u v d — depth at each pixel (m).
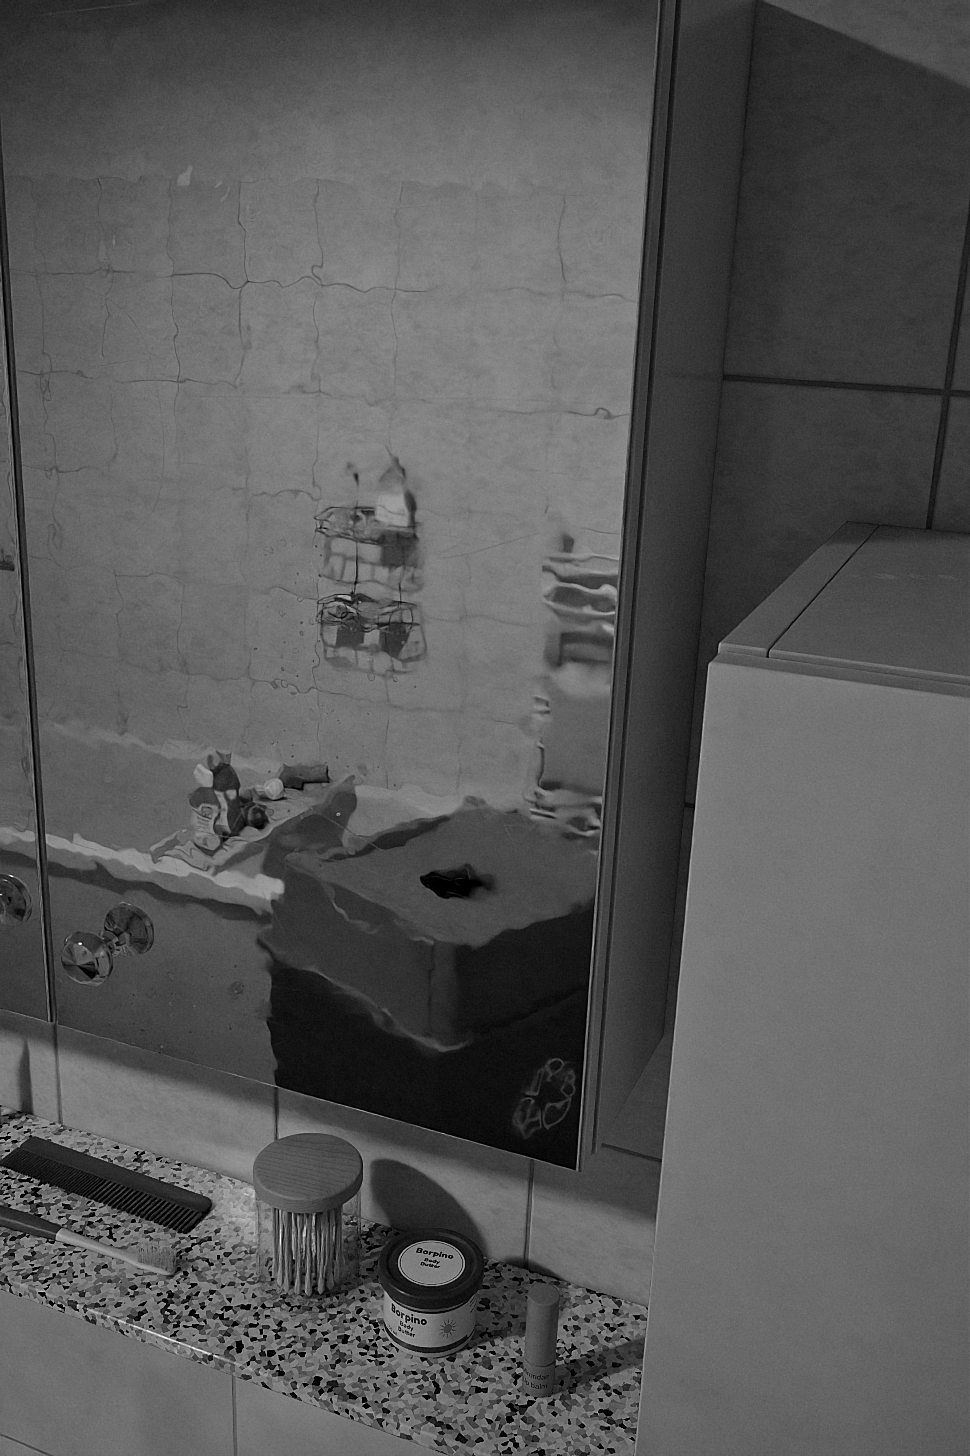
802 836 0.481
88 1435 0.974
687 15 0.598
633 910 0.760
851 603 0.563
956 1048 0.481
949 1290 0.507
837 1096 0.503
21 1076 1.135
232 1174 1.074
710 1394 0.561
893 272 0.717
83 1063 1.103
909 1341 0.520
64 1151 1.087
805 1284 0.530
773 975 0.500
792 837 0.482
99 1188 1.046
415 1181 1.006
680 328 0.666
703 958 0.508
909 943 0.477
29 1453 1.006
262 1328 0.920
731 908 0.499
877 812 0.468
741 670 0.473
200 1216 1.022
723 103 0.675
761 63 0.714
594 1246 0.961
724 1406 0.560
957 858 0.462
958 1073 0.483
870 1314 0.523
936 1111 0.490
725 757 0.484
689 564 0.757
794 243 0.732
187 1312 0.931
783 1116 0.514
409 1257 0.918
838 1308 0.527
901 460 0.741
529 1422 0.854
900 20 0.684
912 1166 0.499
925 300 0.715
